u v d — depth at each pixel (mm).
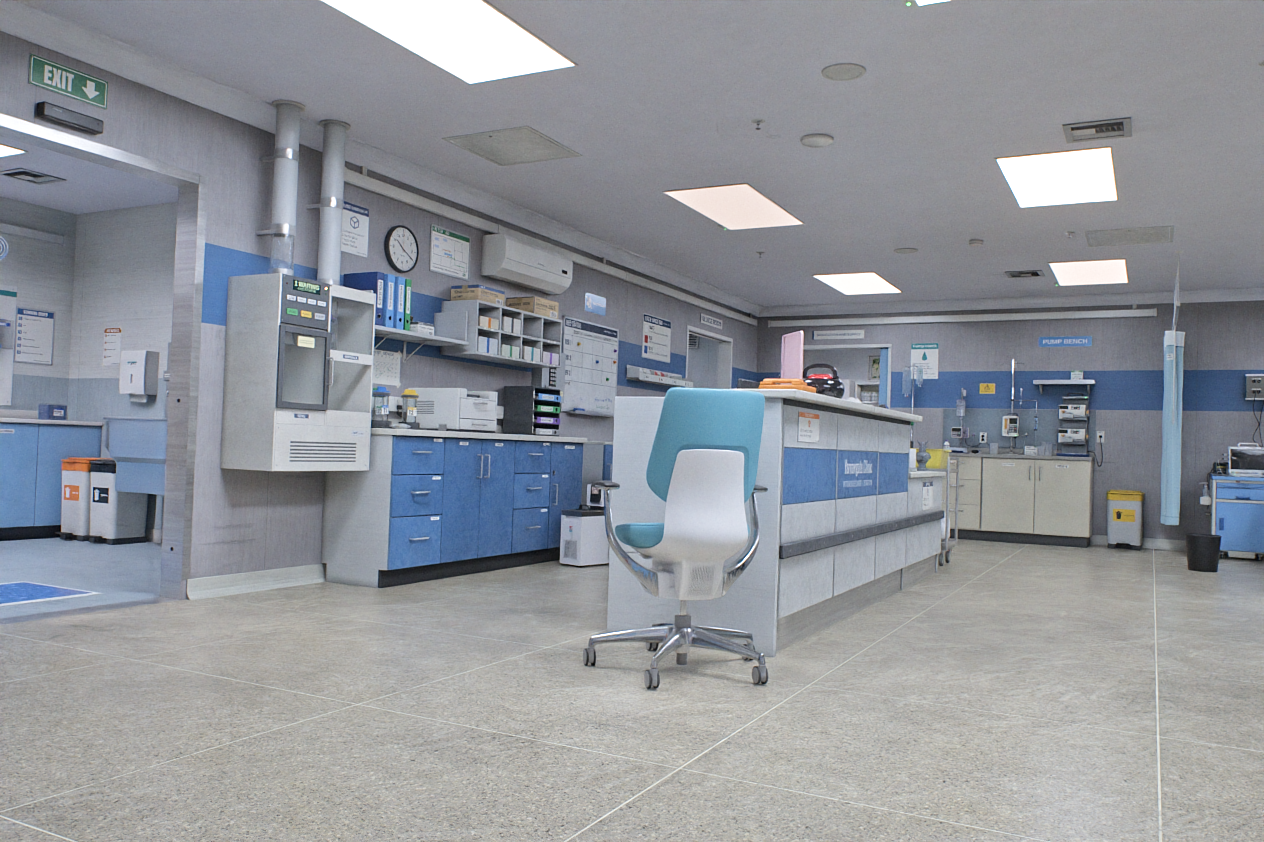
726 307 11252
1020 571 7558
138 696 3141
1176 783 2628
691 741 2858
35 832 2058
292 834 2093
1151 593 6520
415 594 5416
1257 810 2441
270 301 5044
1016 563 8139
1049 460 10014
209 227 5088
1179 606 5958
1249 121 5048
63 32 4348
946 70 4519
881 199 6825
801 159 5960
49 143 4396
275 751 2639
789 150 5791
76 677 3354
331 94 5109
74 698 3092
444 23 4177
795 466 4275
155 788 2335
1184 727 3196
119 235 7896
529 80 4819
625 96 4993
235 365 5145
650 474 3596
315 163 5721
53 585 5302
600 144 5799
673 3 3934
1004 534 10241
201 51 4593
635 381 9306
